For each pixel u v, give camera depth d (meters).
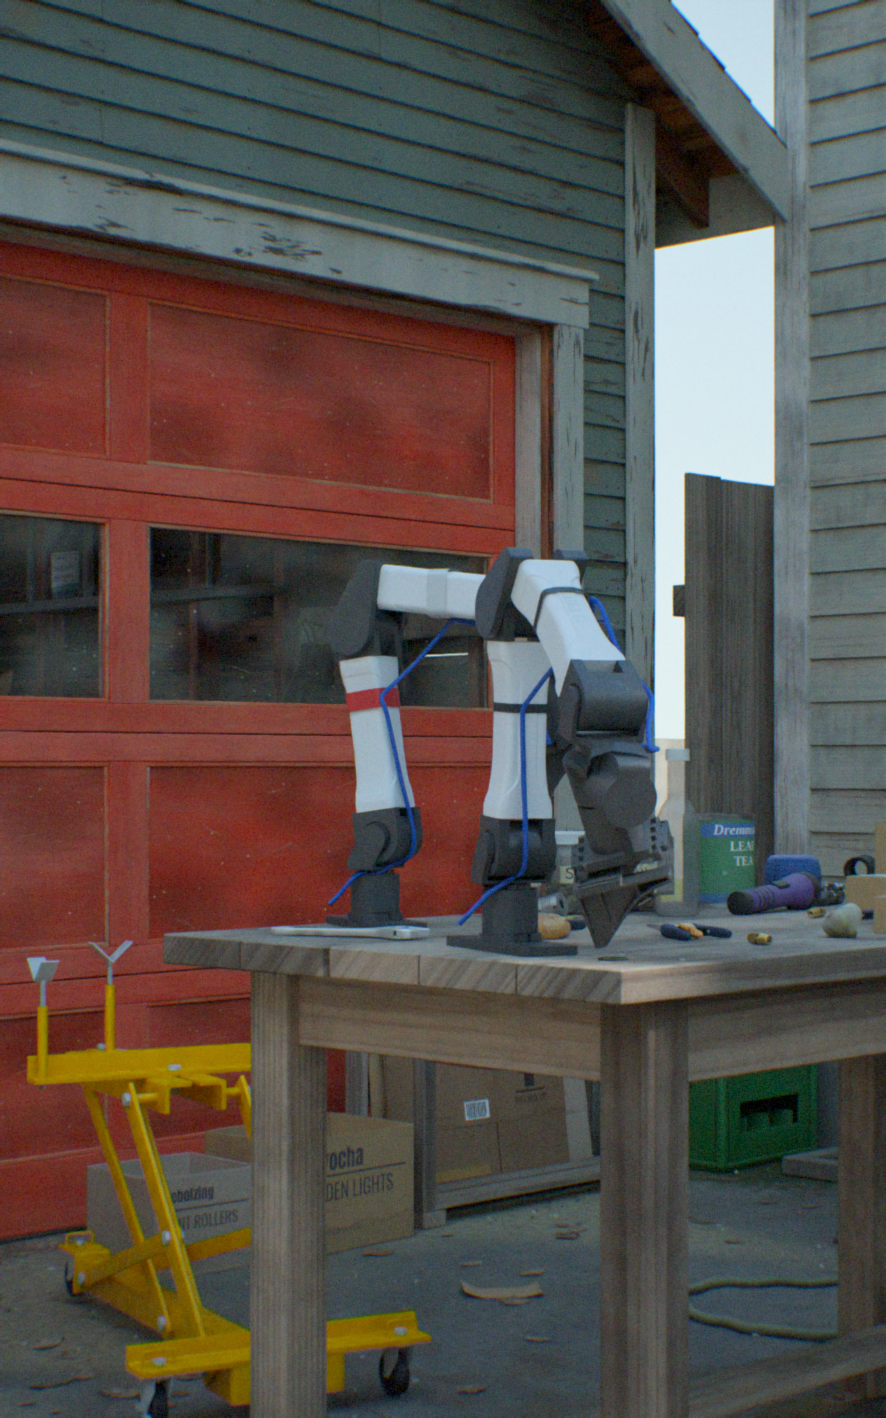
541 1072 2.627
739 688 6.404
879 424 6.190
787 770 6.362
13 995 5.013
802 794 6.327
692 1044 2.562
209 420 5.422
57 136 4.981
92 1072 4.037
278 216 5.371
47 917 5.091
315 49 5.501
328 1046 2.869
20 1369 3.960
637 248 6.270
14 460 5.027
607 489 6.210
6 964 5.001
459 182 5.827
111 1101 5.193
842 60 6.289
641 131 6.286
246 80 5.346
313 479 5.639
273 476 5.548
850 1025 2.769
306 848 5.622
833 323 6.301
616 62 6.259
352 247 5.532
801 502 6.338
